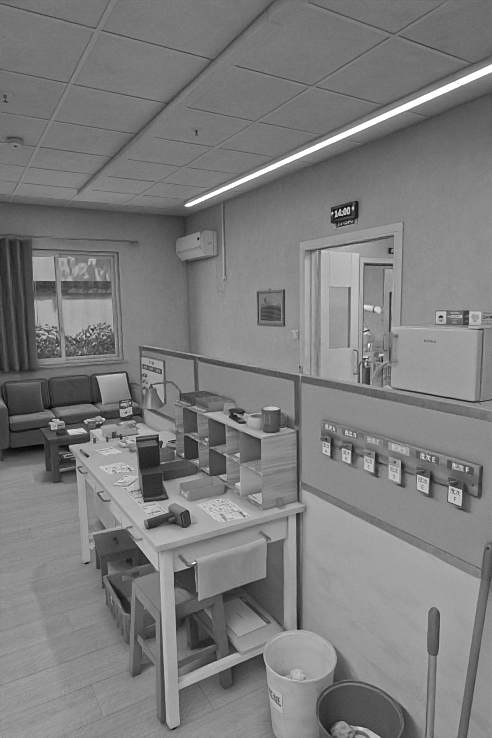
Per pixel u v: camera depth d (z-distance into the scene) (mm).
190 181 4799
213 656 2231
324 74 2618
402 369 2826
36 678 2118
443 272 3260
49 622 2495
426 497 1491
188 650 2273
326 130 3462
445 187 3193
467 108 3015
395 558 1627
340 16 2087
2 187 4897
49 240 5841
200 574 1733
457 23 2162
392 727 1588
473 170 3016
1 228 5572
